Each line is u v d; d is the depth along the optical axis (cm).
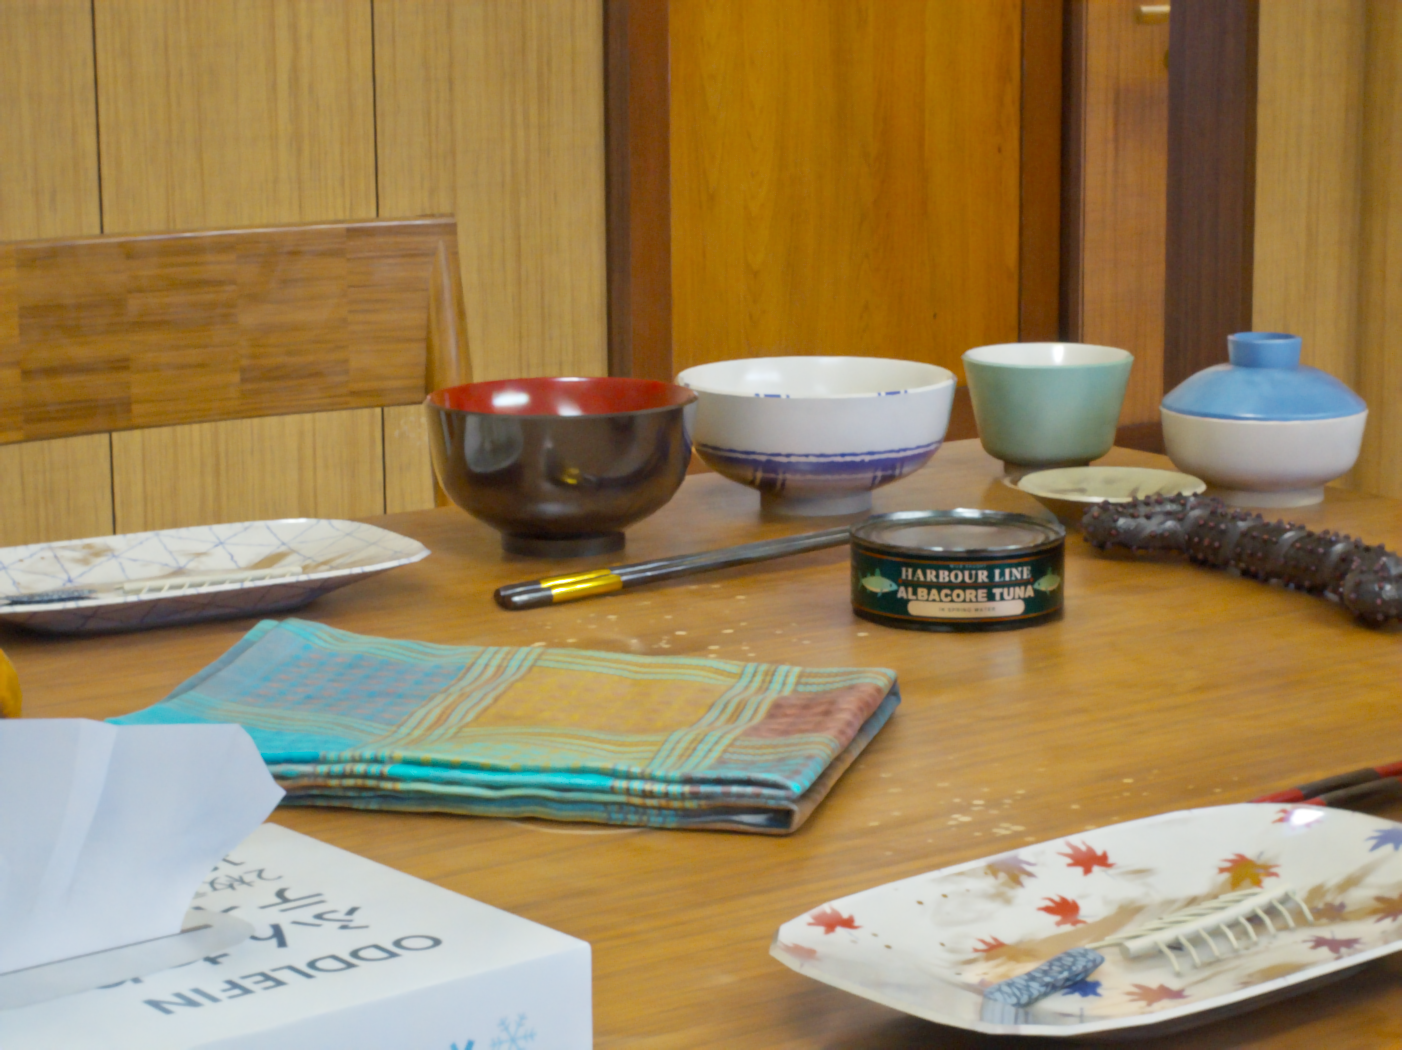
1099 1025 76.1
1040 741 109.6
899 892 87.0
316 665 114.5
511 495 138.6
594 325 367.7
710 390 148.1
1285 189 427.7
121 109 330.5
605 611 130.5
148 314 175.4
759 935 89.1
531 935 67.9
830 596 133.0
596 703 110.6
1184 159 429.2
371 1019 64.1
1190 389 152.5
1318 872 90.7
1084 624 127.4
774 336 558.3
